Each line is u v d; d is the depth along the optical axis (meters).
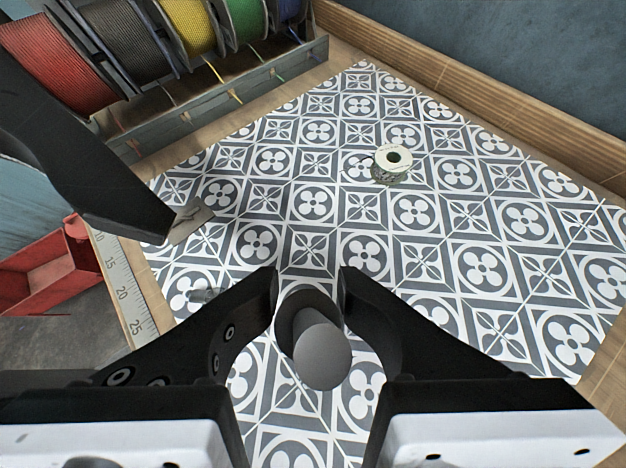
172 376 0.052
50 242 0.959
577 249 0.246
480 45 0.305
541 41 0.260
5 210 0.857
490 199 0.278
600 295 0.225
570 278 0.233
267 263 0.253
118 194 0.057
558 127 0.278
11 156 0.057
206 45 0.329
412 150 0.318
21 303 0.816
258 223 0.276
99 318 1.009
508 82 0.306
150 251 0.265
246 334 0.084
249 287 0.089
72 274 0.877
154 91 0.405
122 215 0.057
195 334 0.065
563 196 0.276
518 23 0.265
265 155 0.325
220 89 0.333
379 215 0.274
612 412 0.186
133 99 0.398
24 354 0.956
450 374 0.054
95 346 0.959
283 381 0.203
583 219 0.261
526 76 0.288
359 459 0.178
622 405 0.187
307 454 0.181
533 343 0.209
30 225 0.948
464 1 0.291
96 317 1.011
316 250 0.258
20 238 0.959
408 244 0.256
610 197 0.274
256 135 0.344
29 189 0.859
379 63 0.416
